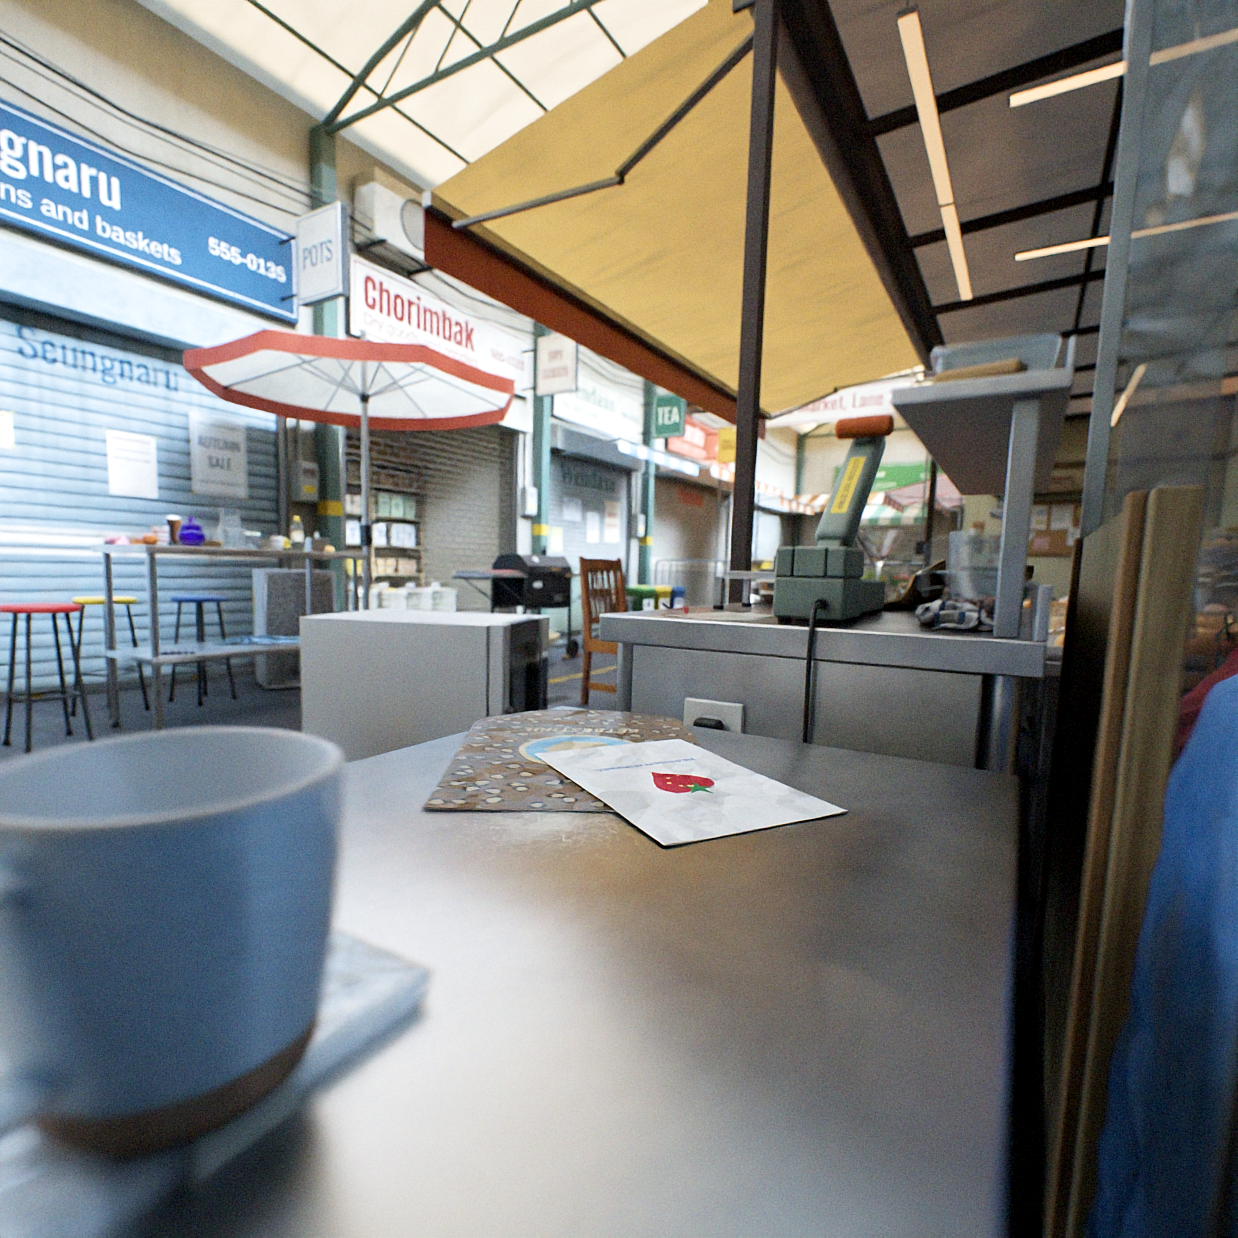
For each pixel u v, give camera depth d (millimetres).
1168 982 506
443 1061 240
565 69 5592
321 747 230
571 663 6577
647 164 2597
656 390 10415
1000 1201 192
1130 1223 583
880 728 811
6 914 156
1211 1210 304
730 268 3443
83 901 155
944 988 290
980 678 751
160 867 160
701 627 919
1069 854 1045
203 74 4802
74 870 154
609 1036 255
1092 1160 666
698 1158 203
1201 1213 406
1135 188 1375
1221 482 6925
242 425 5272
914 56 2137
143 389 4676
